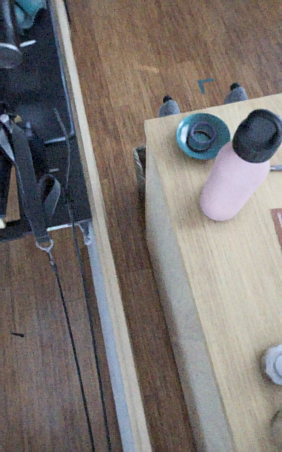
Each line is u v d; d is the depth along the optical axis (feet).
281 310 1.550
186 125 1.873
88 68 5.474
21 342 3.965
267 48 5.601
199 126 1.895
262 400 1.418
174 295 2.368
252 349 1.491
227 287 1.591
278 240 1.672
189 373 2.502
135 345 3.942
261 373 1.456
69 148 3.037
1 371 3.854
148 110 5.161
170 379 3.809
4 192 2.625
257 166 1.216
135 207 4.578
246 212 1.728
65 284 4.207
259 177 1.266
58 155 3.055
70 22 5.811
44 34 3.482
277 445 1.329
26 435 3.624
